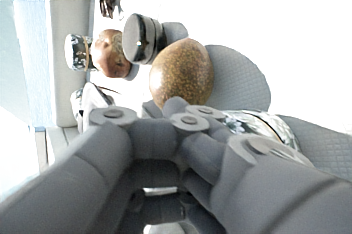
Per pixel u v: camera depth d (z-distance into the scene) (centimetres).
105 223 5.1
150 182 7.1
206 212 7.0
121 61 33.4
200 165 5.4
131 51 25.2
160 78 16.5
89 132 5.1
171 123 6.1
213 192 5.3
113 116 5.8
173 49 16.9
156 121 6.1
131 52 25.2
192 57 16.5
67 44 40.0
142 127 5.8
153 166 7.1
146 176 7.0
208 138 5.6
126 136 5.5
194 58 16.5
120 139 5.1
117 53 32.6
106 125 5.2
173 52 16.7
